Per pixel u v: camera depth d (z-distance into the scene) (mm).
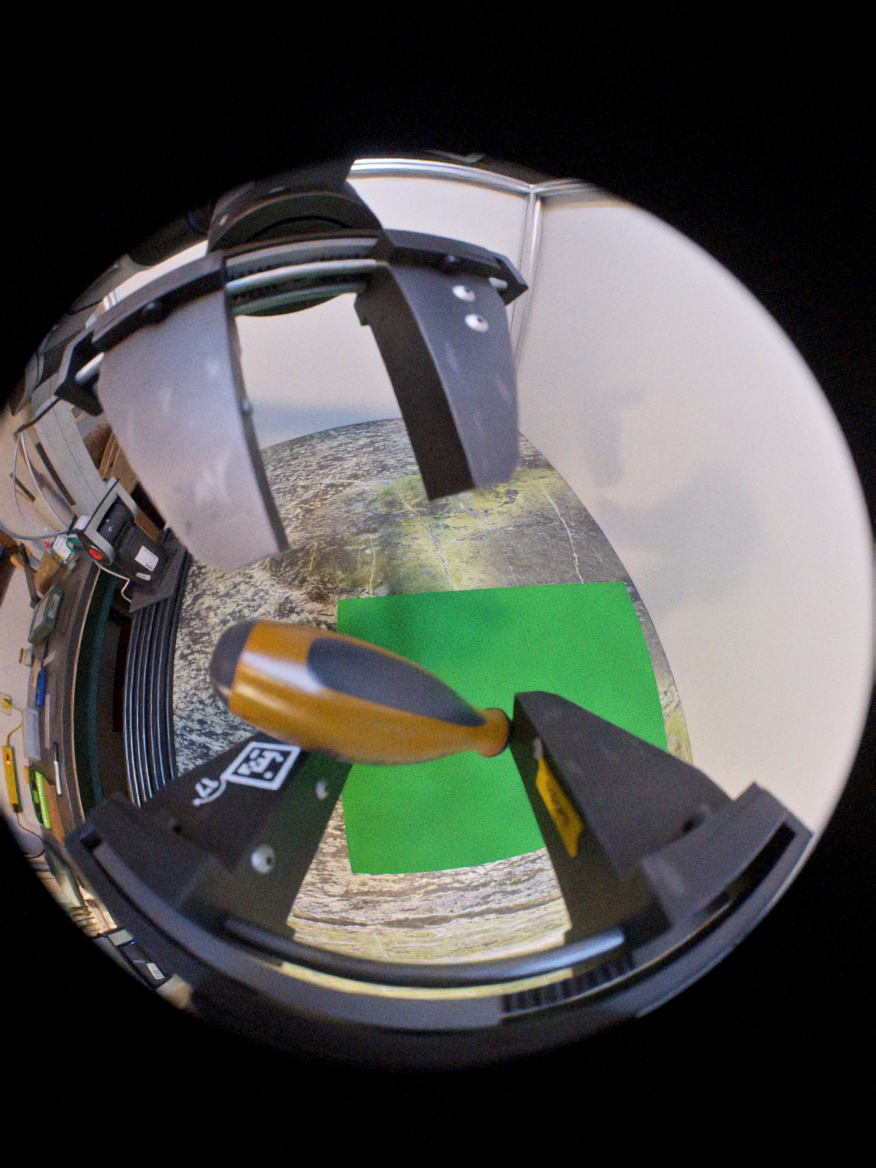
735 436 90
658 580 282
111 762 495
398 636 294
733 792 113
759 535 105
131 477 481
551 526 376
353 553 348
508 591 319
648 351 134
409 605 310
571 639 292
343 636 65
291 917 143
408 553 347
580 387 288
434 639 293
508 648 288
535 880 173
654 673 273
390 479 416
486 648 289
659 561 273
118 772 511
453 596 316
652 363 142
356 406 475
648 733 235
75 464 82
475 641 292
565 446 394
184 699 255
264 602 316
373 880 180
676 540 234
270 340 271
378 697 54
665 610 277
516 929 139
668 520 238
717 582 180
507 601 314
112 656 706
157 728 207
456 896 171
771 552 92
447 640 293
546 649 287
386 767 235
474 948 128
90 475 114
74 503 106
